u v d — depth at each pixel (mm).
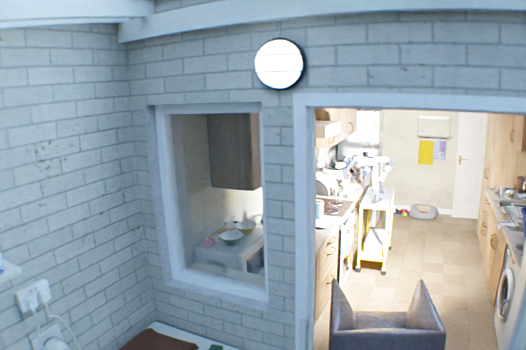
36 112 1286
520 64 1010
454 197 5590
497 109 1075
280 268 1569
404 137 5898
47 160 1351
